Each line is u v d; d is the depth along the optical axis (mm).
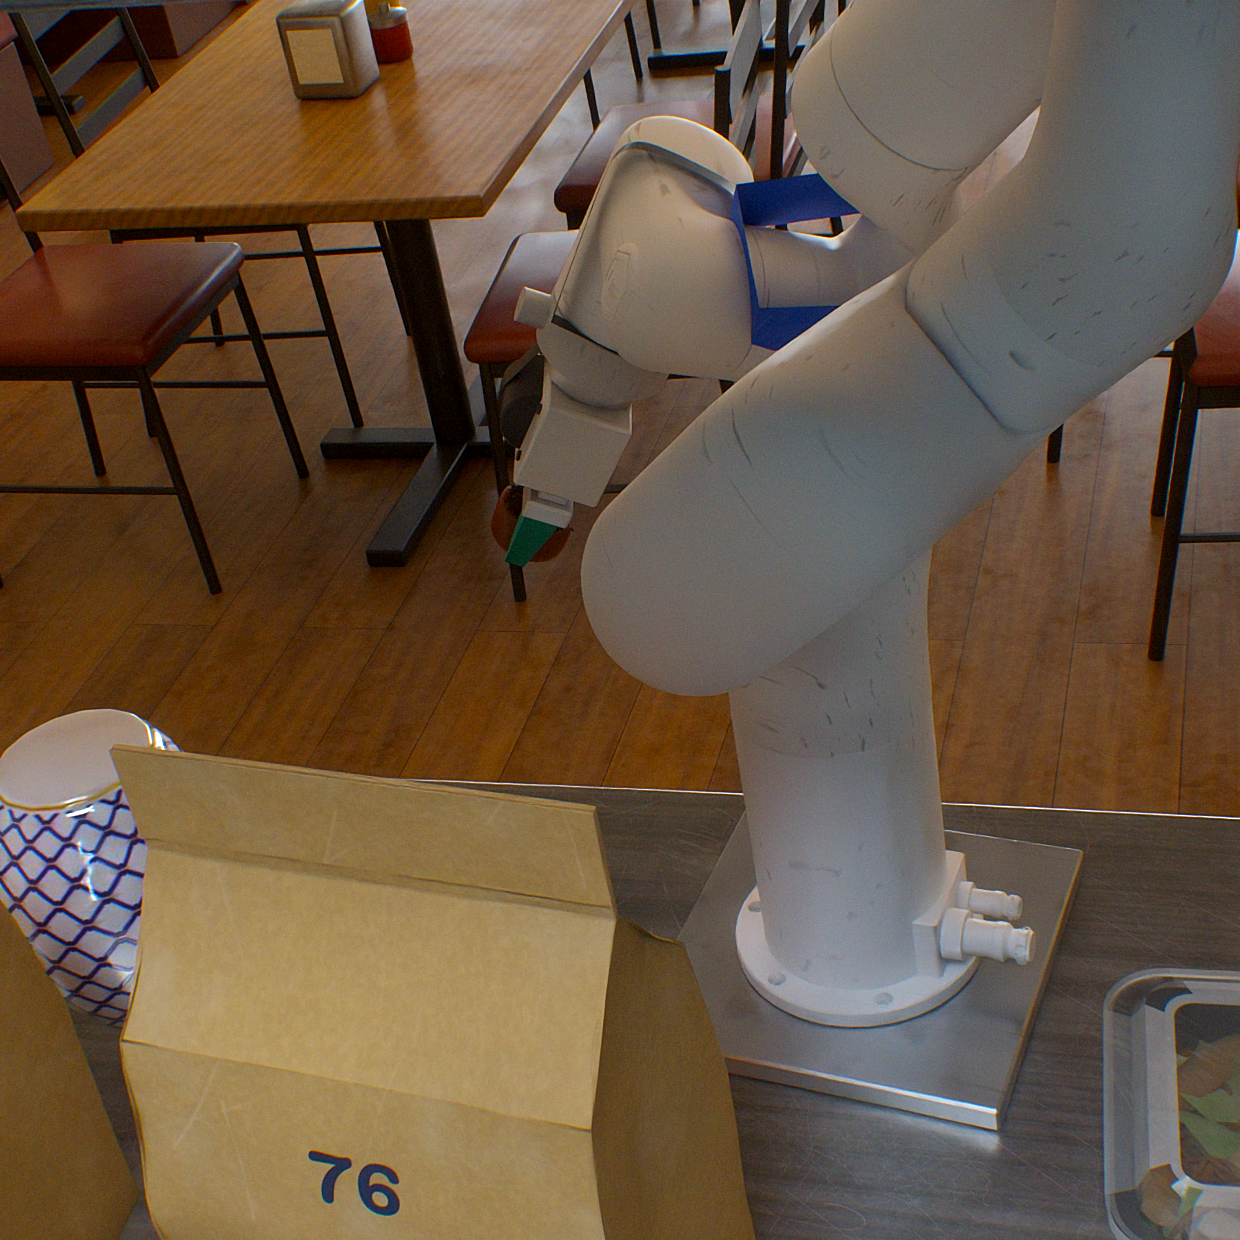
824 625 785
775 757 943
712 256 955
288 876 768
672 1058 792
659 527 802
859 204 864
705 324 957
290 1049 763
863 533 738
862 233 997
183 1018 781
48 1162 931
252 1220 799
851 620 910
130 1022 790
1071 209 685
